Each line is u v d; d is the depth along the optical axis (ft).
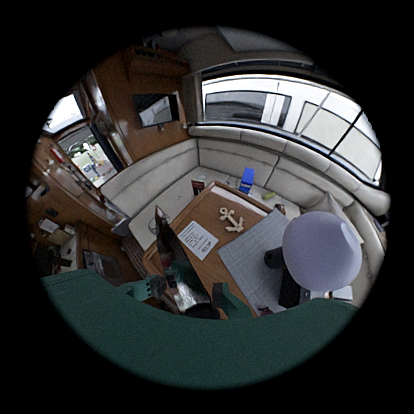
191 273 0.215
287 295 0.490
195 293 0.186
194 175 3.486
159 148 2.428
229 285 0.751
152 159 2.117
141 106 1.129
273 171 2.377
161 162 2.421
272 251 0.789
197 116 1.986
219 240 1.081
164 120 1.810
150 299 2.050
